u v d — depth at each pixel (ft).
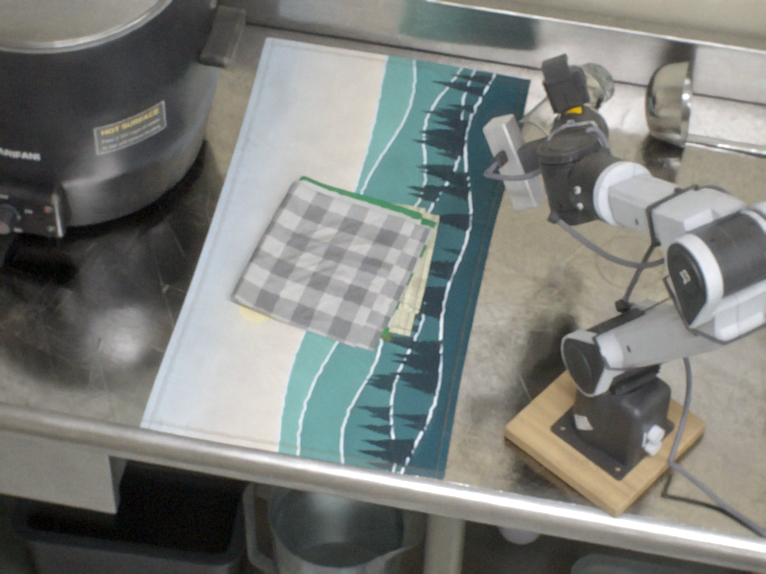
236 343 7.115
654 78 7.583
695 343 5.897
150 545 9.028
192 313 7.191
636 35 7.752
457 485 6.782
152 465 9.277
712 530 6.700
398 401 6.979
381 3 7.878
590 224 7.496
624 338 6.303
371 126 7.765
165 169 7.287
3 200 7.101
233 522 9.113
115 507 7.364
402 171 7.628
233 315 7.190
